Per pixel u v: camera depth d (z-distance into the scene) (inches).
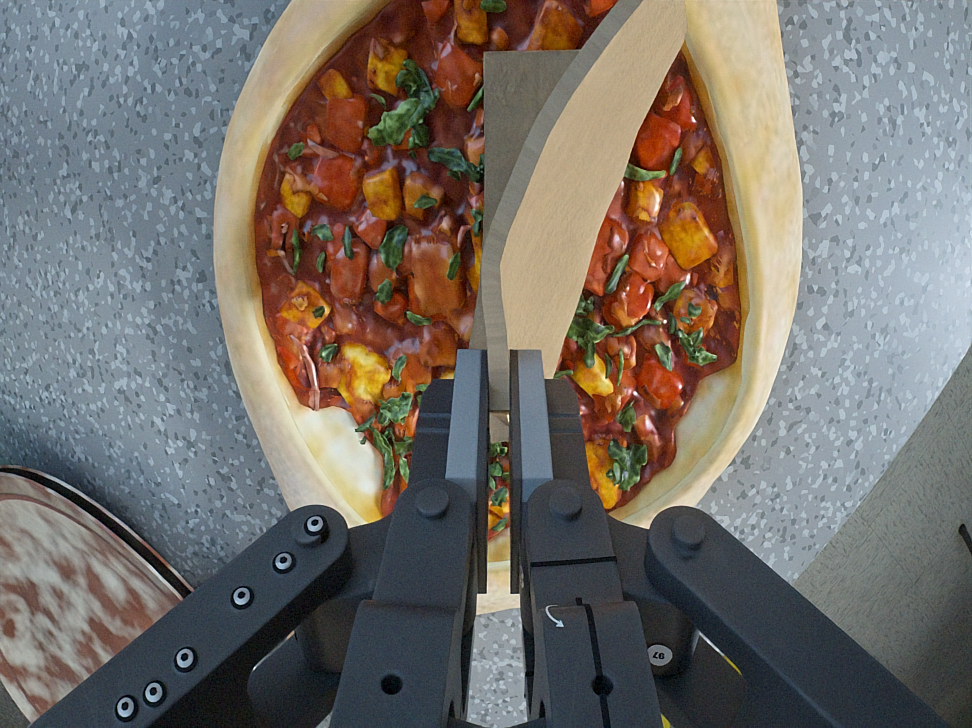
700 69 5.06
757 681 2.71
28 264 8.06
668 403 6.51
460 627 3.07
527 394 4.52
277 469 7.24
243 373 6.72
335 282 6.46
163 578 8.41
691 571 3.14
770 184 5.32
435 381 4.99
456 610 2.86
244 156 5.75
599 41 4.10
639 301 6.15
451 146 5.93
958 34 5.42
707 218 5.73
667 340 6.31
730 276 5.83
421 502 3.56
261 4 6.49
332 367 6.78
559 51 5.21
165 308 8.04
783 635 2.73
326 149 5.94
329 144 5.98
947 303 6.68
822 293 6.94
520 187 4.49
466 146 5.83
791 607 2.86
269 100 5.54
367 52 5.50
